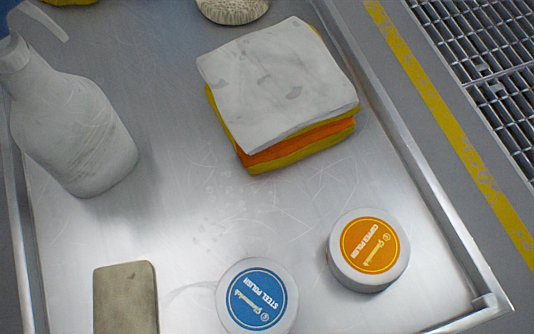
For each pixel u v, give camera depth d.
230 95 0.538
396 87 1.606
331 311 0.489
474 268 0.478
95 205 0.556
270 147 0.536
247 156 0.536
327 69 0.544
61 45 0.669
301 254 0.517
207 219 0.541
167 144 0.588
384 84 1.614
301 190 0.551
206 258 0.521
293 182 0.556
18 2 0.341
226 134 0.589
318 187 0.551
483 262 0.473
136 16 0.685
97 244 0.535
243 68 0.551
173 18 0.679
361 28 1.727
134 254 0.528
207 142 0.586
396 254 0.468
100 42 0.667
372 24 1.733
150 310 0.480
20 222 0.521
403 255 0.468
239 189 0.555
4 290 1.370
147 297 0.485
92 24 0.683
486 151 1.482
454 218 0.495
